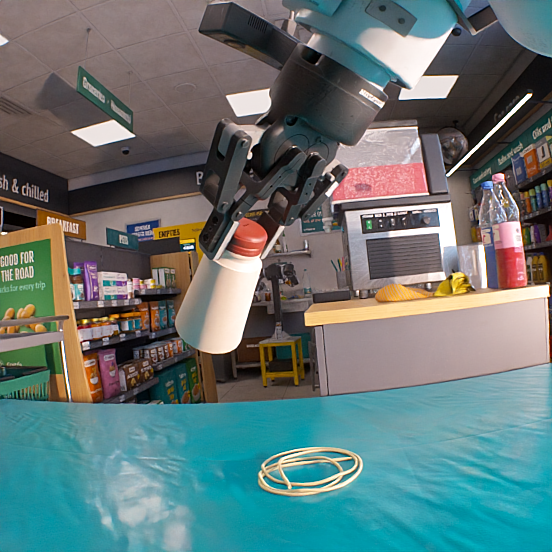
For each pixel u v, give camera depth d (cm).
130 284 249.5
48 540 31.0
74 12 222.3
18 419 75.4
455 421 58.1
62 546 30.4
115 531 34.5
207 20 27.6
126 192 567.4
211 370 355.9
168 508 40.2
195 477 48.9
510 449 43.4
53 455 55.6
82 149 476.1
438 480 40.2
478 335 93.4
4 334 169.2
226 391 424.9
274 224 35.1
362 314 96.0
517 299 91.4
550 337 271.5
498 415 56.3
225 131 25.8
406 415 65.4
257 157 29.2
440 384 81.5
